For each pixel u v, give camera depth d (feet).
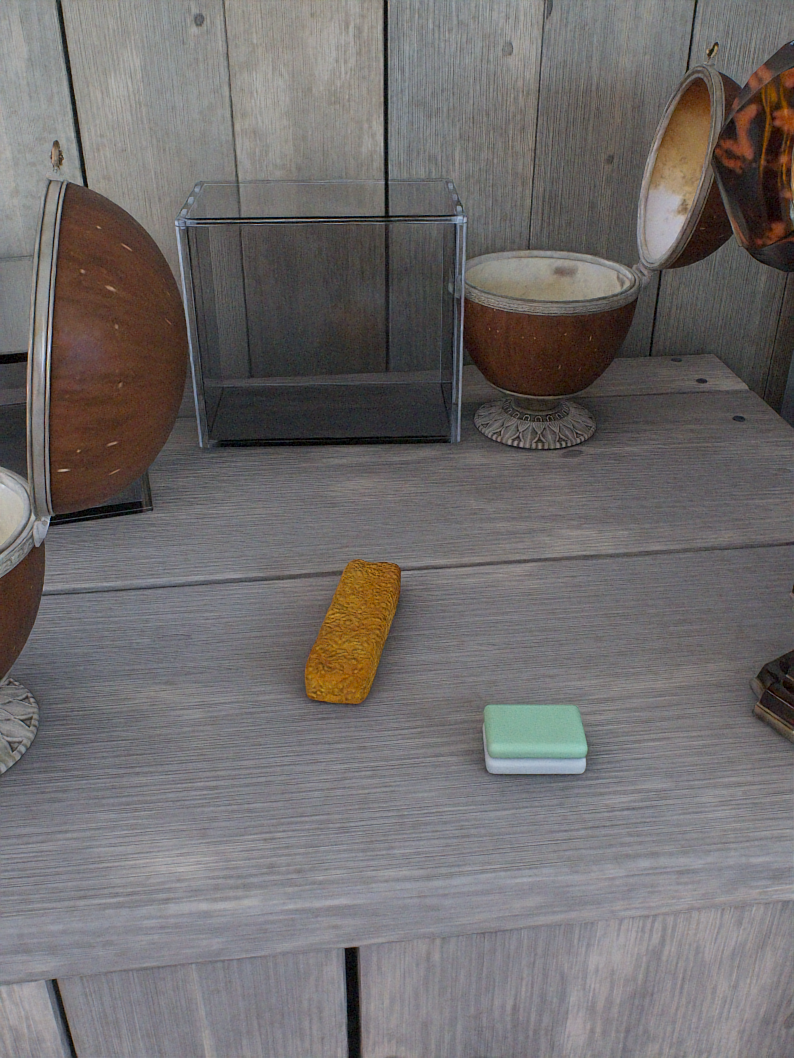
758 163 1.119
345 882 1.124
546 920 1.171
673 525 1.787
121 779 1.259
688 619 1.546
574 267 2.118
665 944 1.264
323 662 1.374
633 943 1.255
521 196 2.270
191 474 1.947
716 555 1.702
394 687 1.409
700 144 1.994
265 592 1.607
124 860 1.150
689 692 1.400
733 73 2.194
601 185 2.278
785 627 1.529
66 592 1.621
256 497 1.871
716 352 2.519
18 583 1.146
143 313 1.003
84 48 2.020
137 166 2.140
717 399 2.256
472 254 2.322
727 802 1.226
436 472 1.956
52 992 1.183
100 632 1.518
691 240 1.802
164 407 1.059
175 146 2.130
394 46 2.087
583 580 1.636
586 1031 1.334
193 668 1.445
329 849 1.164
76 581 1.633
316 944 1.143
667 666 1.449
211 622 1.539
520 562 1.699
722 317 2.474
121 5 1.990
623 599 1.591
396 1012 1.266
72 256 0.959
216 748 1.306
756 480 1.930
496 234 2.306
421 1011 1.271
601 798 1.232
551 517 1.810
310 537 1.750
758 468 1.972
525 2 2.076
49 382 0.948
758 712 1.346
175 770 1.272
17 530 1.157
